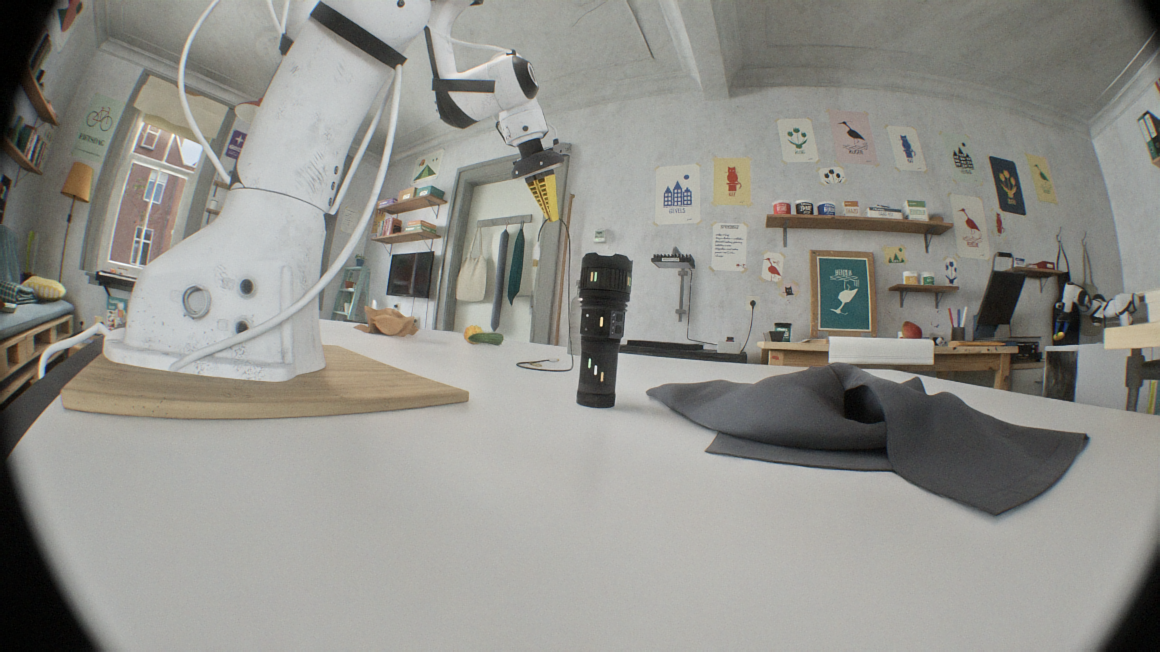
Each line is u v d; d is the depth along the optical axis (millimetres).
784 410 196
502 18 1712
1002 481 75
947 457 115
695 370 764
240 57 1380
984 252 1275
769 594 65
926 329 1433
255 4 986
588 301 323
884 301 1573
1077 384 346
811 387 208
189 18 707
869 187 1667
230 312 155
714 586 72
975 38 873
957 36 954
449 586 63
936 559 54
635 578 77
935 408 137
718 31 1602
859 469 146
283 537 55
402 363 423
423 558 72
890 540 74
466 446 172
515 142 627
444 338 1063
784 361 1230
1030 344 778
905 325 1307
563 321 2379
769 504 122
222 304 149
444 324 2834
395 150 3476
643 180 2283
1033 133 1013
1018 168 1122
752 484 145
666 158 2237
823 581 65
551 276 2427
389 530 80
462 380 373
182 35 791
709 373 708
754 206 1963
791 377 217
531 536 96
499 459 162
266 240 184
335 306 3280
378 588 54
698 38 1591
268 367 165
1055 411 132
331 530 69
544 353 930
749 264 1937
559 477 149
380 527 80
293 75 179
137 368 76
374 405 194
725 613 60
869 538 80
